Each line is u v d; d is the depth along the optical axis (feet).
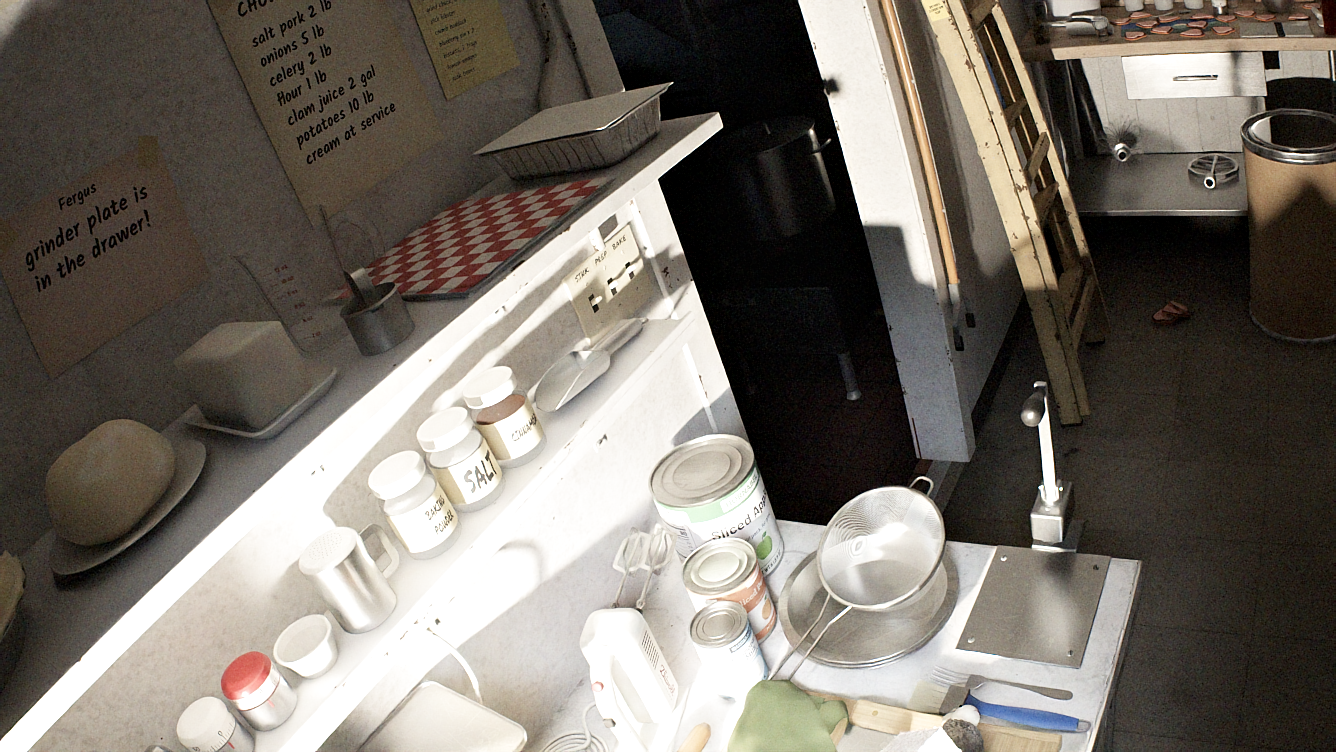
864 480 8.772
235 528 1.875
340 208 3.041
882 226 7.485
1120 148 10.364
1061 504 3.590
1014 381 9.225
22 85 2.050
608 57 4.089
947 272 7.844
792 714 3.398
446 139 3.414
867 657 3.496
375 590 2.846
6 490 2.092
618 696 3.621
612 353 3.927
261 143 2.766
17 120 2.053
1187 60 8.364
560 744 3.797
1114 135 10.543
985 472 8.209
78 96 2.210
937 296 7.578
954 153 8.007
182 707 2.552
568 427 3.578
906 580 3.868
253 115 2.729
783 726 3.371
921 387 8.237
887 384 10.030
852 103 6.957
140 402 2.466
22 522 2.133
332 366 2.294
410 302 2.638
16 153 2.065
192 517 1.918
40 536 2.181
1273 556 5.939
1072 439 8.117
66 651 1.582
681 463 4.366
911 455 8.829
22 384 2.137
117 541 1.910
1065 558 3.692
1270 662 5.197
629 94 3.311
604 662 3.407
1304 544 5.869
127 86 2.343
